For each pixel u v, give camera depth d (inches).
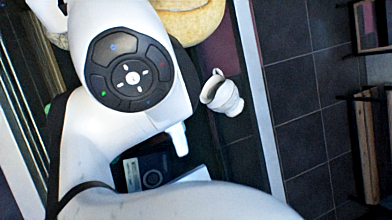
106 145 10.01
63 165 7.50
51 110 9.79
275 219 3.60
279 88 73.00
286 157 76.94
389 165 83.86
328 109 80.77
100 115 9.64
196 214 3.71
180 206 3.97
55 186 6.83
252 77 26.59
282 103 74.01
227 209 3.71
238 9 25.09
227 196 3.99
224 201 3.87
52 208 6.19
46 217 5.91
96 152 9.09
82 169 7.32
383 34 69.51
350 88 83.17
